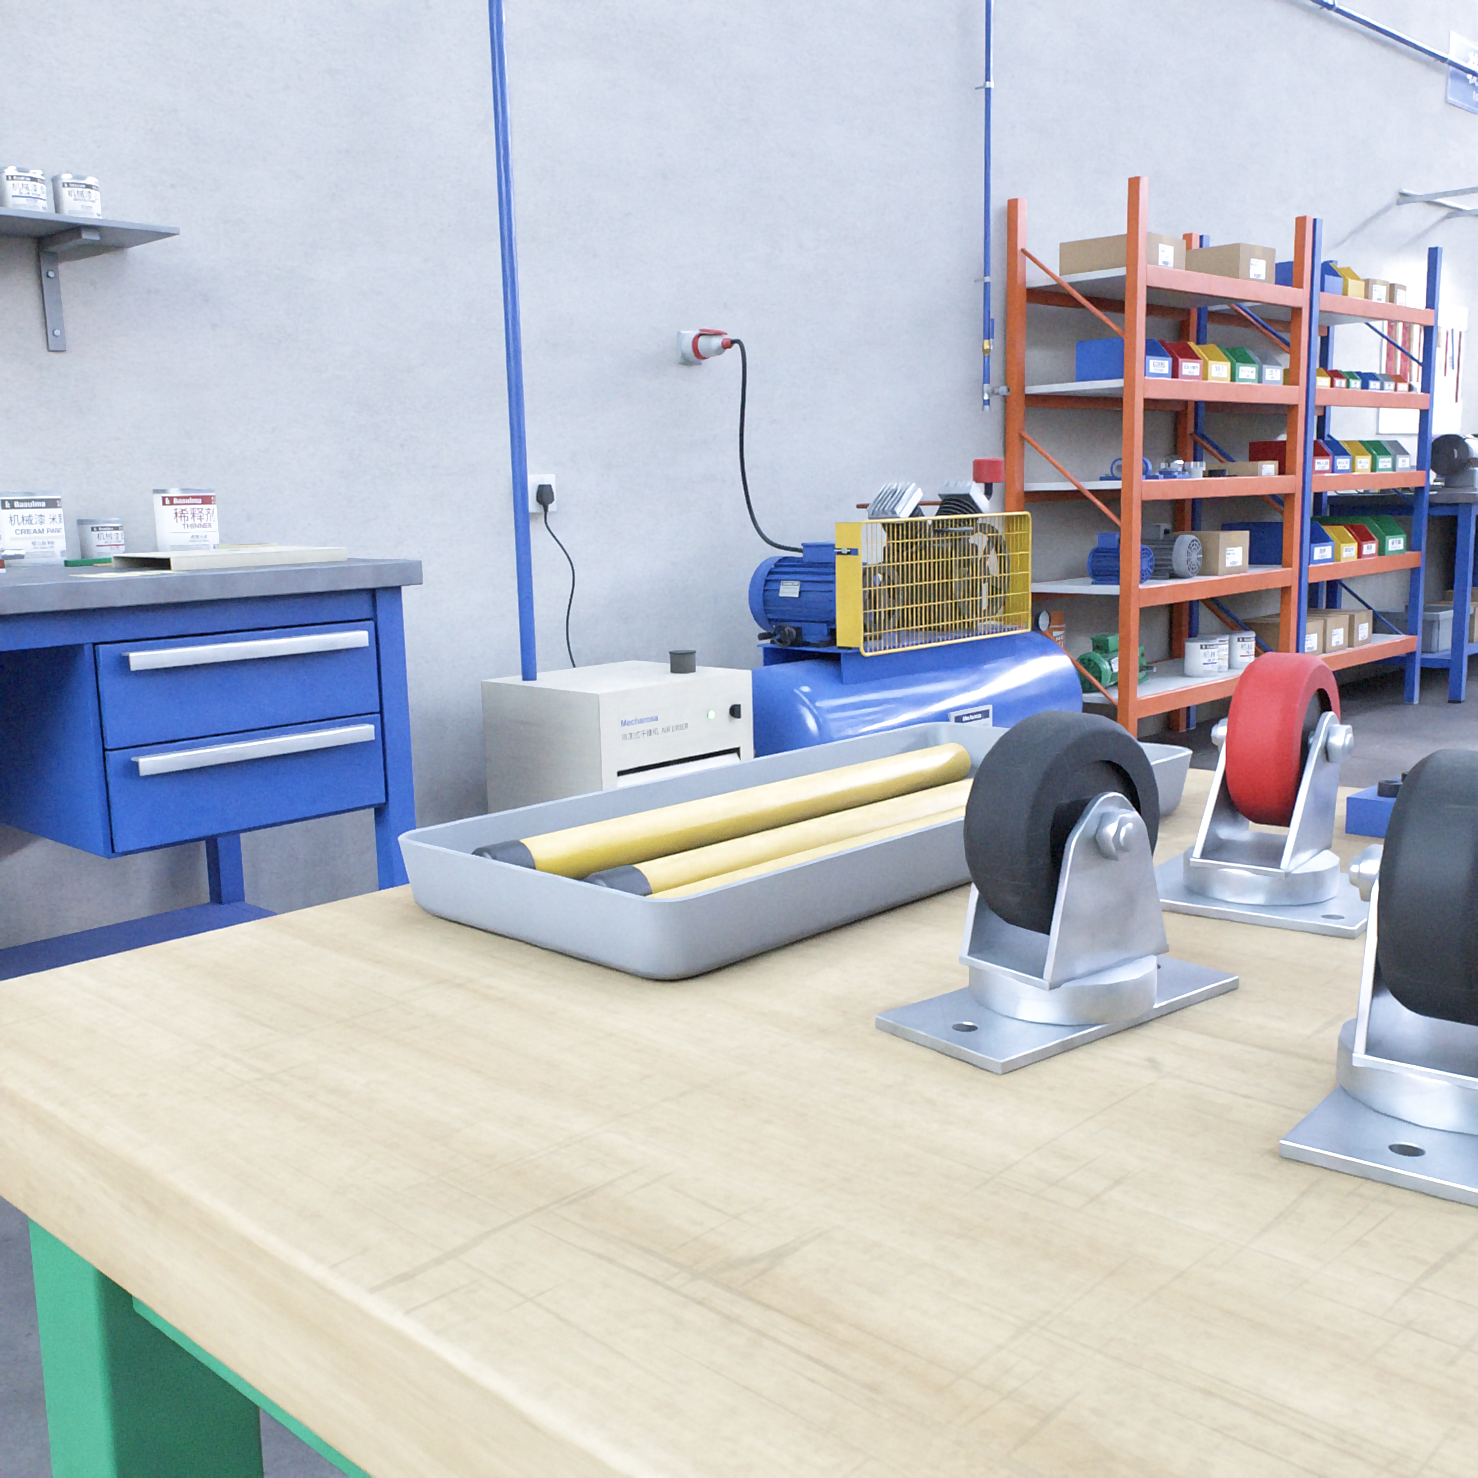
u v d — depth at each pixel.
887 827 0.590
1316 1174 0.342
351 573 2.390
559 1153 0.362
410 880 0.564
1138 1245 0.312
